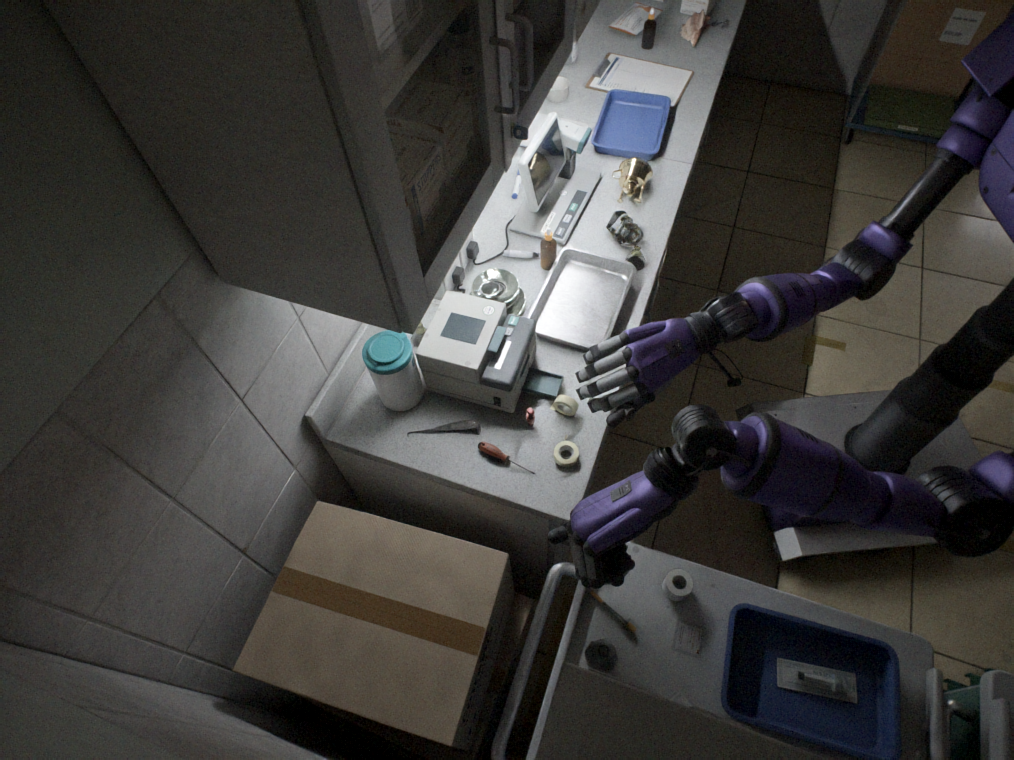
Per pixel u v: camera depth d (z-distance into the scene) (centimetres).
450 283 162.2
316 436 145.5
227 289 103.8
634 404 128.6
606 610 115.5
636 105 207.9
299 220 80.3
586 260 169.5
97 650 98.2
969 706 112.6
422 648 113.6
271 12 56.2
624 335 127.3
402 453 141.6
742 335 132.5
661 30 232.6
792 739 103.4
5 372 72.6
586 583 105.7
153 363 93.1
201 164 78.0
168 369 96.2
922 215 144.9
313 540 125.1
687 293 279.9
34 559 82.9
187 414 102.9
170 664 116.8
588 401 133.6
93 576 93.3
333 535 125.6
